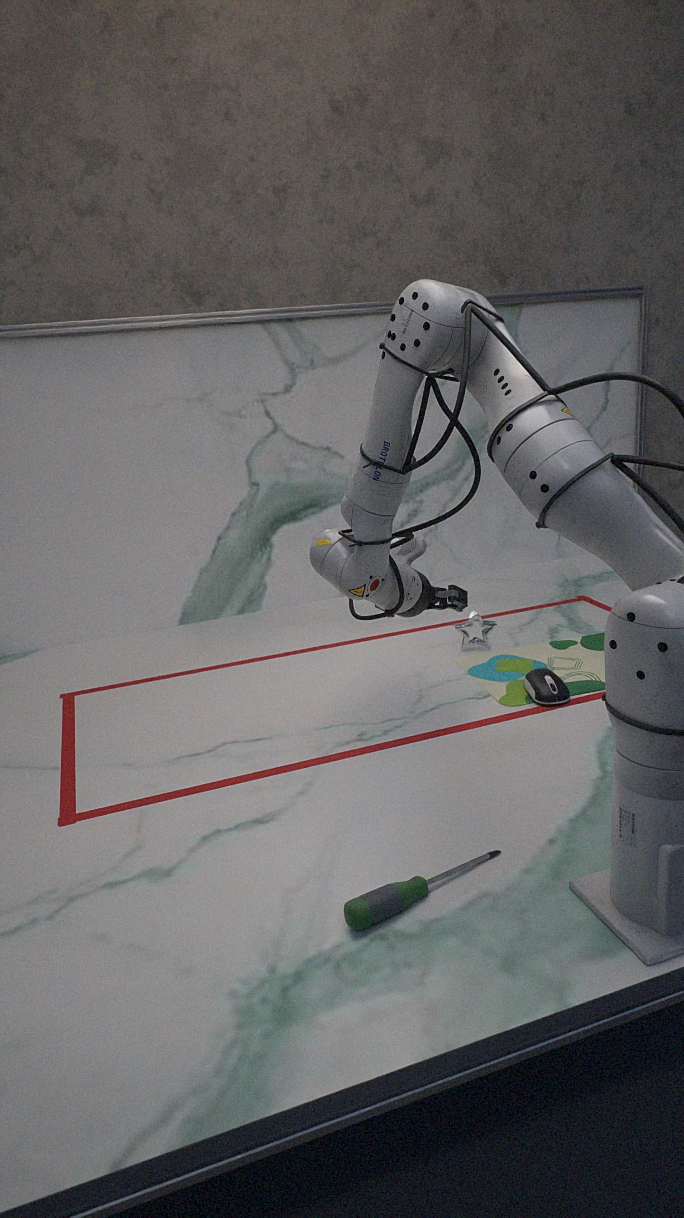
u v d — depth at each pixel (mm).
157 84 1696
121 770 1166
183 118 1728
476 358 873
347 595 1012
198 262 1816
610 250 2126
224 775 1126
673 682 663
